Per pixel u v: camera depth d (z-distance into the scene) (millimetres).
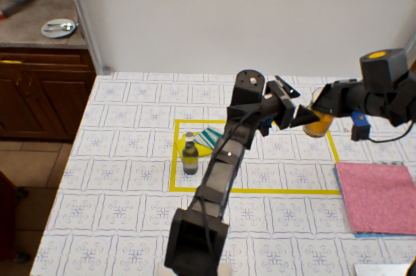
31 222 1805
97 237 908
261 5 1120
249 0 1105
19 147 2137
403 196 1007
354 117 647
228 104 1266
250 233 930
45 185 1960
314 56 1301
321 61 1322
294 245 911
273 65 1341
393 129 1209
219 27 1193
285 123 689
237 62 1328
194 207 480
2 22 1532
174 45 1260
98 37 1229
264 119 689
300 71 1367
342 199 1011
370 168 1072
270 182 1043
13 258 1568
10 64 1564
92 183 1019
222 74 1382
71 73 1607
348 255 897
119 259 871
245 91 600
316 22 1174
